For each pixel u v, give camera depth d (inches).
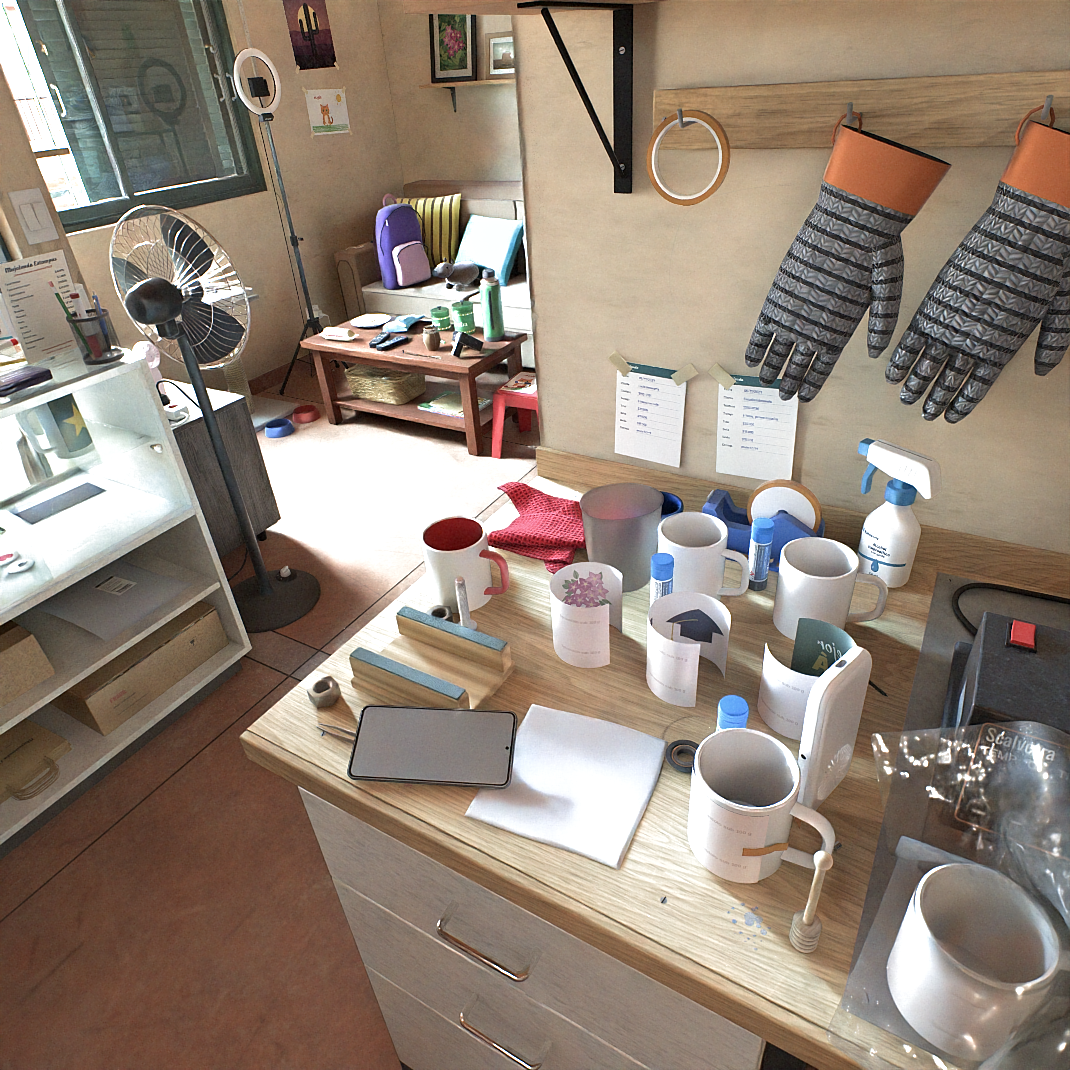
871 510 37.97
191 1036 51.92
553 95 35.63
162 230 71.98
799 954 21.68
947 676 30.55
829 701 22.28
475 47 153.42
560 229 38.94
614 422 43.33
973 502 35.16
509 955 28.50
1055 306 27.80
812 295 31.79
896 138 28.89
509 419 137.92
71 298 59.91
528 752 28.61
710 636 31.64
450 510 111.07
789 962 21.51
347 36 156.69
